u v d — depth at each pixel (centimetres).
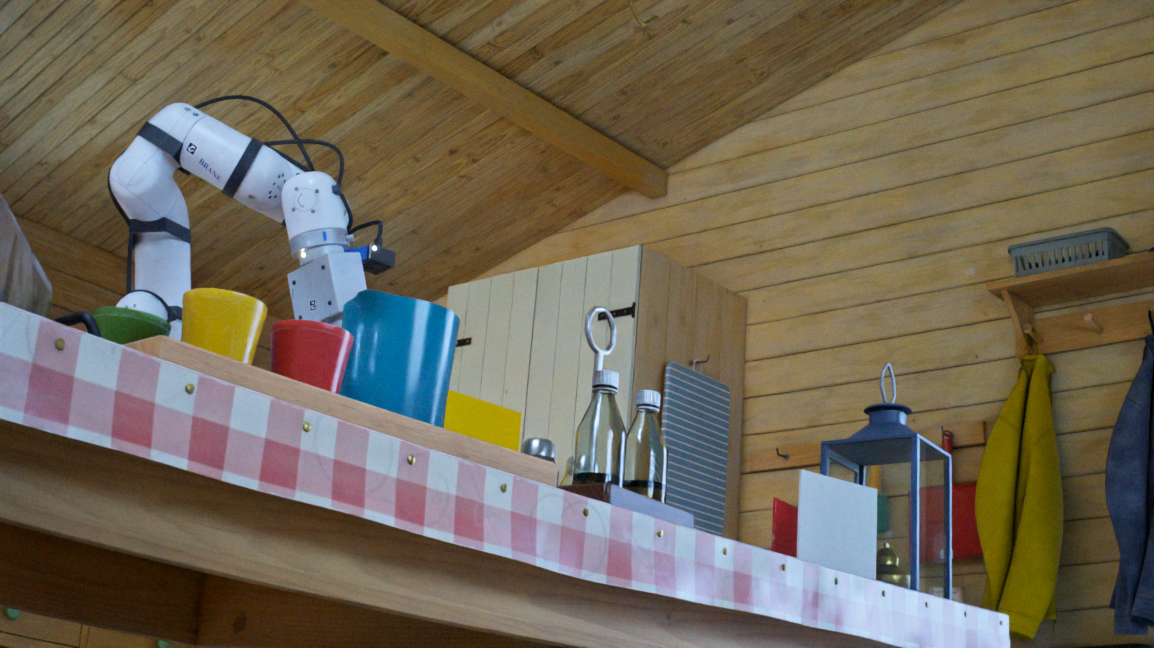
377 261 195.1
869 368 423.9
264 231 485.1
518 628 138.3
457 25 418.8
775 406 437.9
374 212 488.6
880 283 432.5
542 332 428.5
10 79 397.7
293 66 418.8
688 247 480.6
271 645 175.0
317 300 187.1
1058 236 383.1
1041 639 363.1
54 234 460.6
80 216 458.1
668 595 146.5
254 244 490.4
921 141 442.5
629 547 144.1
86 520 103.2
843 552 198.8
